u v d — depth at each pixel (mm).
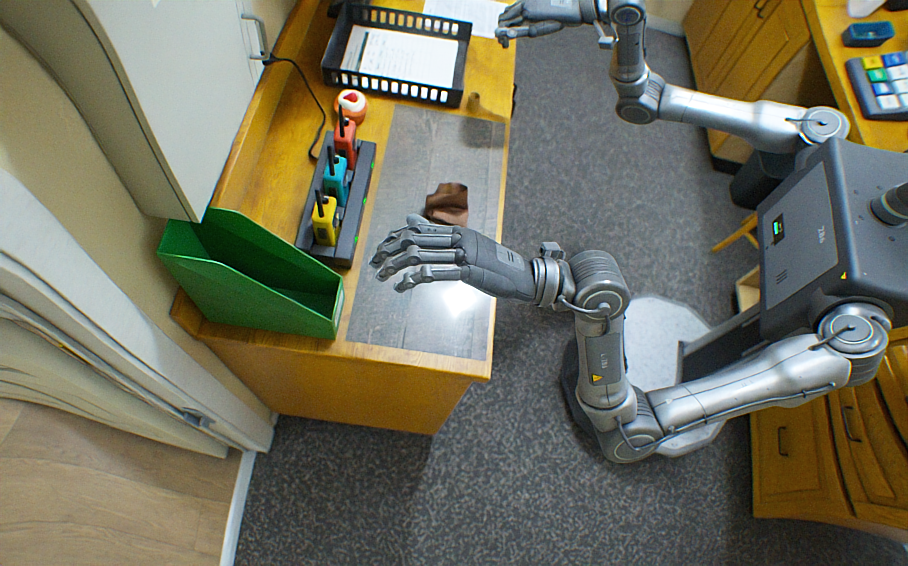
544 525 1709
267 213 1049
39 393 1179
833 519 1484
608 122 2550
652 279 2183
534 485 1762
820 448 1433
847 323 765
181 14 524
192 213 682
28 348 641
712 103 1107
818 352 775
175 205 667
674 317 1820
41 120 454
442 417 1408
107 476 1581
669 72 2795
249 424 1410
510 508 1720
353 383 1165
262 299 805
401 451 1755
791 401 784
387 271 602
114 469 1595
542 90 2587
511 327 2005
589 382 745
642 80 1101
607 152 2462
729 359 1447
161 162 580
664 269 2213
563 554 1675
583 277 626
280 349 937
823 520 1619
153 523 1544
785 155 2255
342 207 1019
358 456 1731
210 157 700
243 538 1574
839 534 1800
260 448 1607
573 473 1796
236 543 1563
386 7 1368
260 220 1040
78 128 509
